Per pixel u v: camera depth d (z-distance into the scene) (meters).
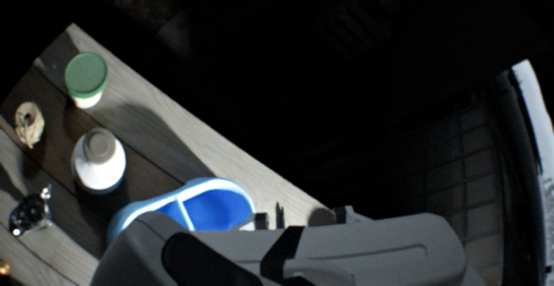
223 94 1.727
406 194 1.366
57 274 0.358
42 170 0.405
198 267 0.067
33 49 1.004
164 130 0.613
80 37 0.524
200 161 0.646
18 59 0.928
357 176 1.774
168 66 1.544
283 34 1.548
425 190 1.264
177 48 1.617
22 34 0.953
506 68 1.162
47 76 0.451
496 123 1.337
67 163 0.447
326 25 2.470
